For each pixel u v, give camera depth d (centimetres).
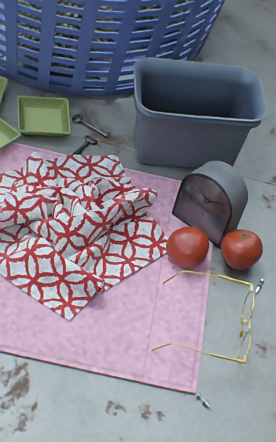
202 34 163.8
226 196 136.2
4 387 120.7
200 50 172.3
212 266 140.8
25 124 153.2
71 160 148.5
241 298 137.7
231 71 151.4
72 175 146.6
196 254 135.4
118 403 122.2
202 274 138.8
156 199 141.4
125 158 152.9
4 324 126.6
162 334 130.2
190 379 126.1
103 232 137.5
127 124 158.5
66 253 133.0
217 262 141.5
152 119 142.4
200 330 131.9
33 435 117.0
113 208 134.6
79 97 160.8
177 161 152.2
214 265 141.0
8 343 124.7
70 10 143.8
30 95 158.9
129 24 147.3
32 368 123.4
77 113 158.0
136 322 130.8
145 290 134.9
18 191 139.5
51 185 141.6
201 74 150.9
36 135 152.7
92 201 137.7
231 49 177.8
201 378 127.1
